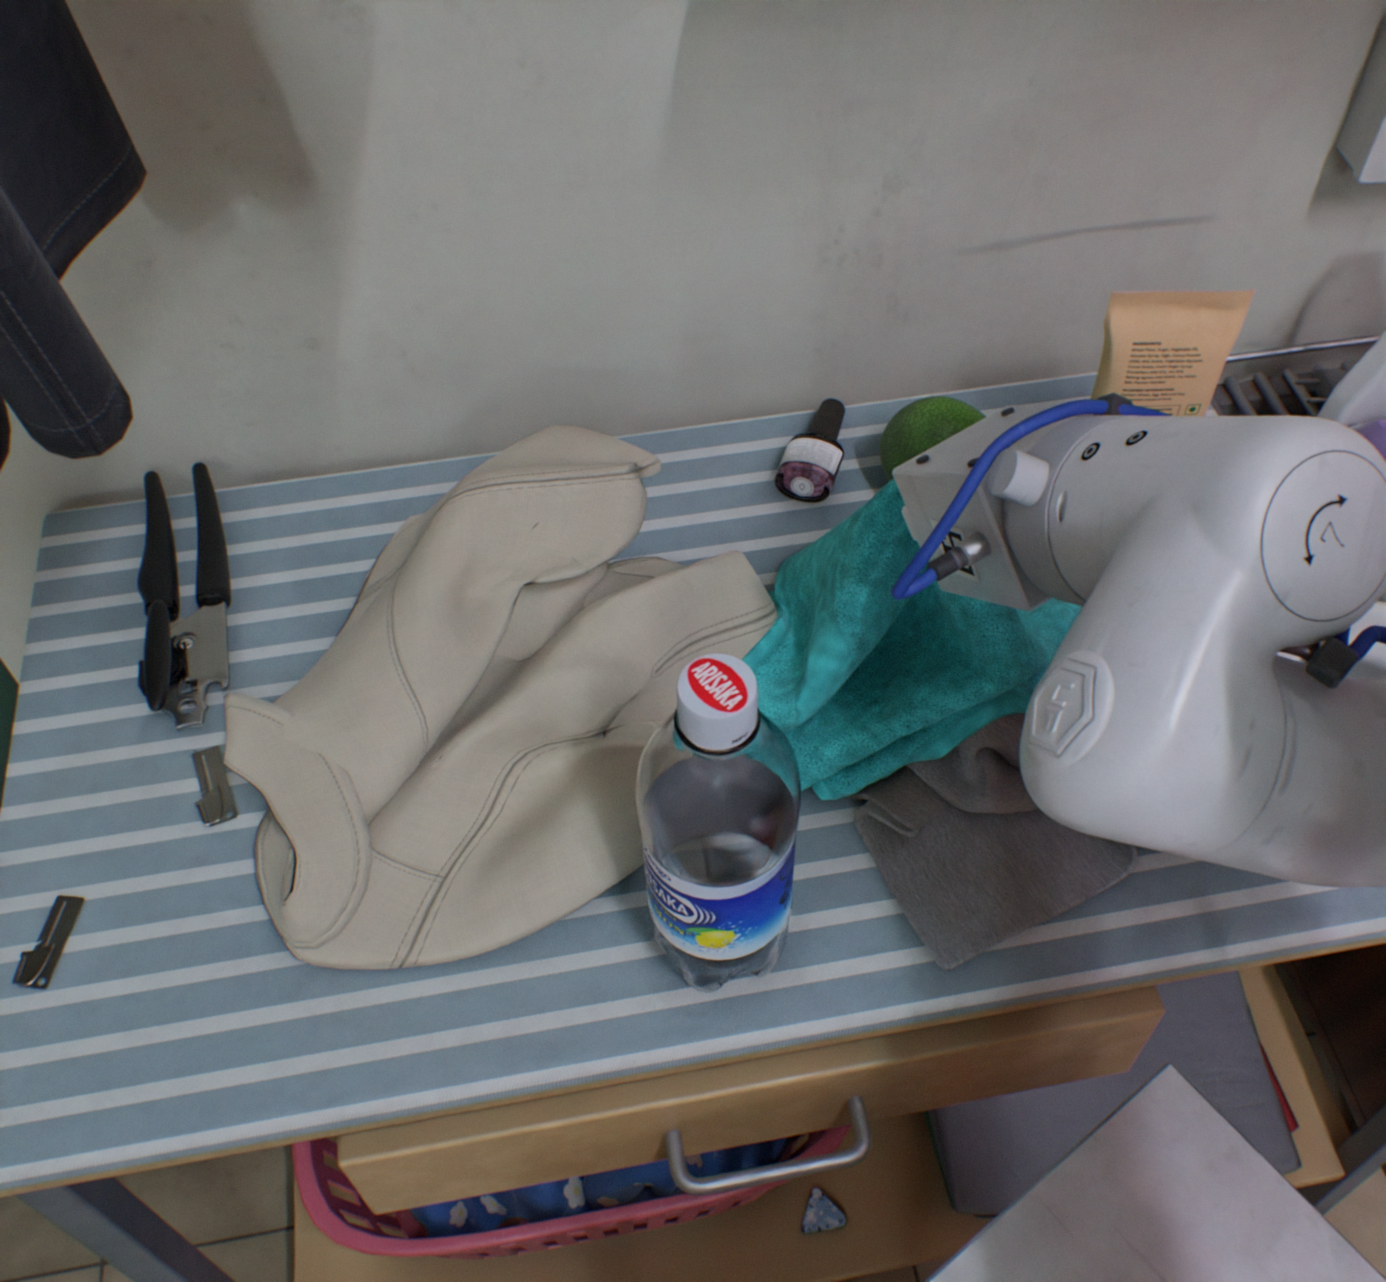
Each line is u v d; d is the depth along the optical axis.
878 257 0.885
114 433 0.484
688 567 0.741
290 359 0.864
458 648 0.726
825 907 0.726
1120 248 0.916
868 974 0.703
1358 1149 1.213
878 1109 0.794
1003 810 0.741
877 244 0.877
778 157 0.814
